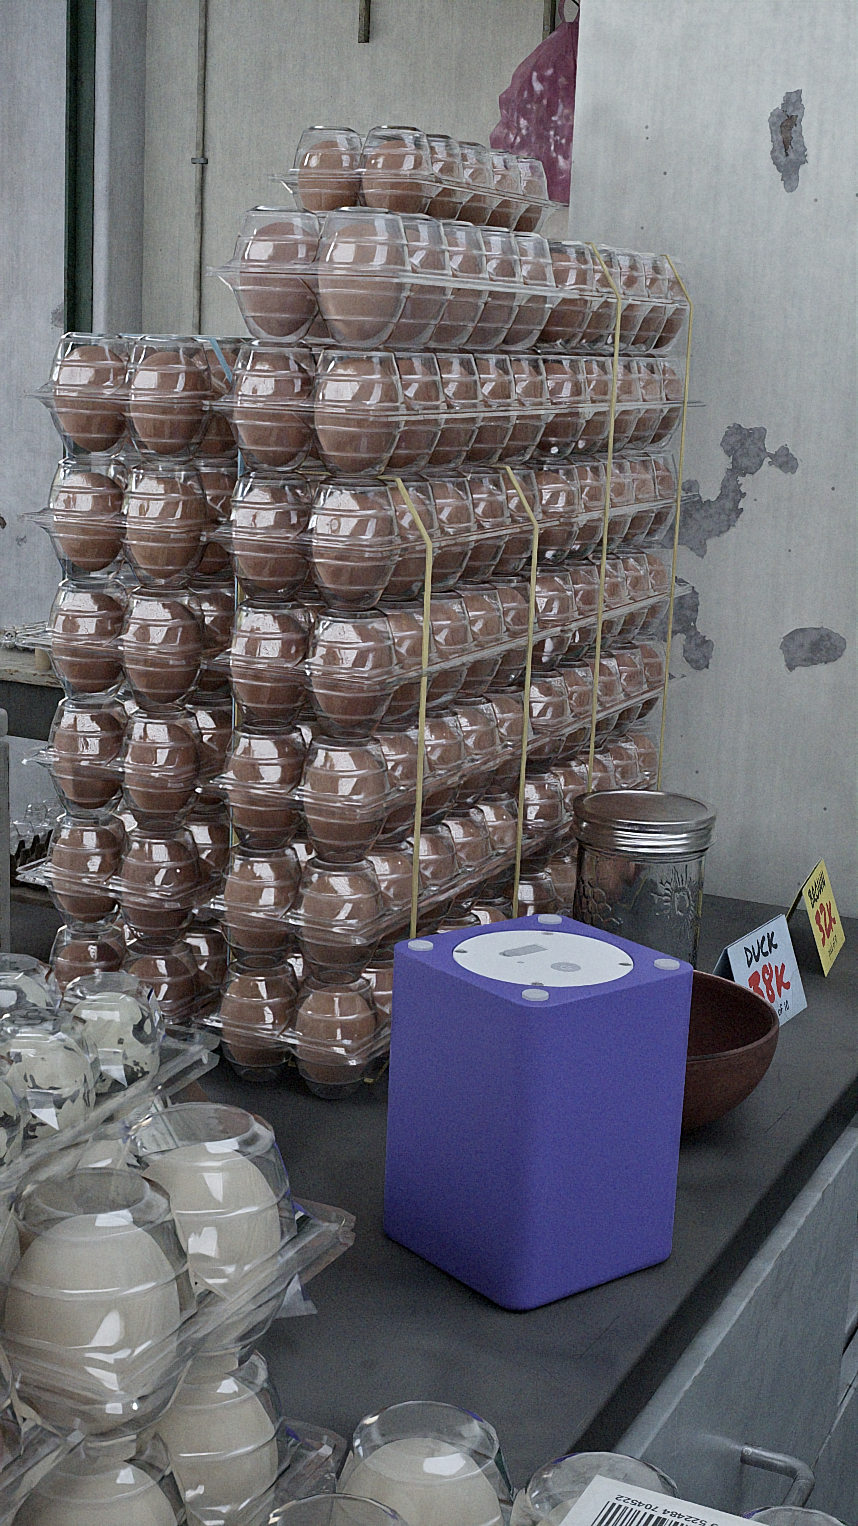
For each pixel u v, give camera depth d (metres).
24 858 3.785
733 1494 0.948
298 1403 0.750
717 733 1.473
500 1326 0.816
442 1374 0.776
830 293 1.378
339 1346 0.794
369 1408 0.749
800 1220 1.005
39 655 3.552
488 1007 0.813
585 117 1.432
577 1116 0.820
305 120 4.132
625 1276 0.865
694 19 1.384
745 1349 0.927
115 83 4.184
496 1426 0.740
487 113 3.954
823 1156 1.066
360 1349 0.793
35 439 4.409
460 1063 0.831
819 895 1.327
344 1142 0.995
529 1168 0.811
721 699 1.467
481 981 0.822
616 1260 0.854
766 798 1.465
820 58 1.351
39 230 4.305
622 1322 0.824
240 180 4.224
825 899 1.342
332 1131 1.007
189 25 4.210
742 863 1.483
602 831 1.182
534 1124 0.807
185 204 4.294
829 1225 1.067
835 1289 1.108
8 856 3.394
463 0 3.932
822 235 1.373
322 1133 1.004
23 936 4.029
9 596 4.519
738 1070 0.987
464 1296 0.840
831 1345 1.121
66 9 4.137
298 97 4.129
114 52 4.165
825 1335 1.101
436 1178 0.853
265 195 4.204
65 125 4.189
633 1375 0.790
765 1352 0.967
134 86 4.247
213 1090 1.054
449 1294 0.842
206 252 4.292
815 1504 1.146
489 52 3.928
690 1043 1.097
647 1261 0.867
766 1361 0.972
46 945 3.978
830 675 1.427
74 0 4.142
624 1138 0.841
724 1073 0.981
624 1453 0.787
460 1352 0.794
